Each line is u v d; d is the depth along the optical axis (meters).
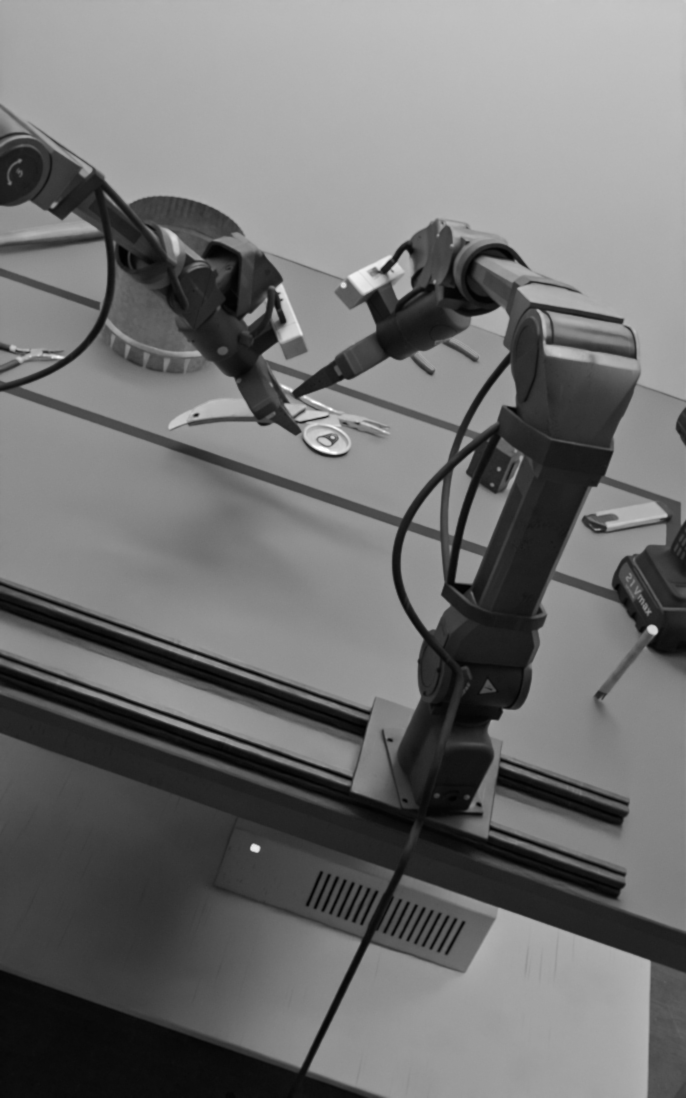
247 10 1.785
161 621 1.337
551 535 1.073
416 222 1.908
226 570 1.422
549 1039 1.667
